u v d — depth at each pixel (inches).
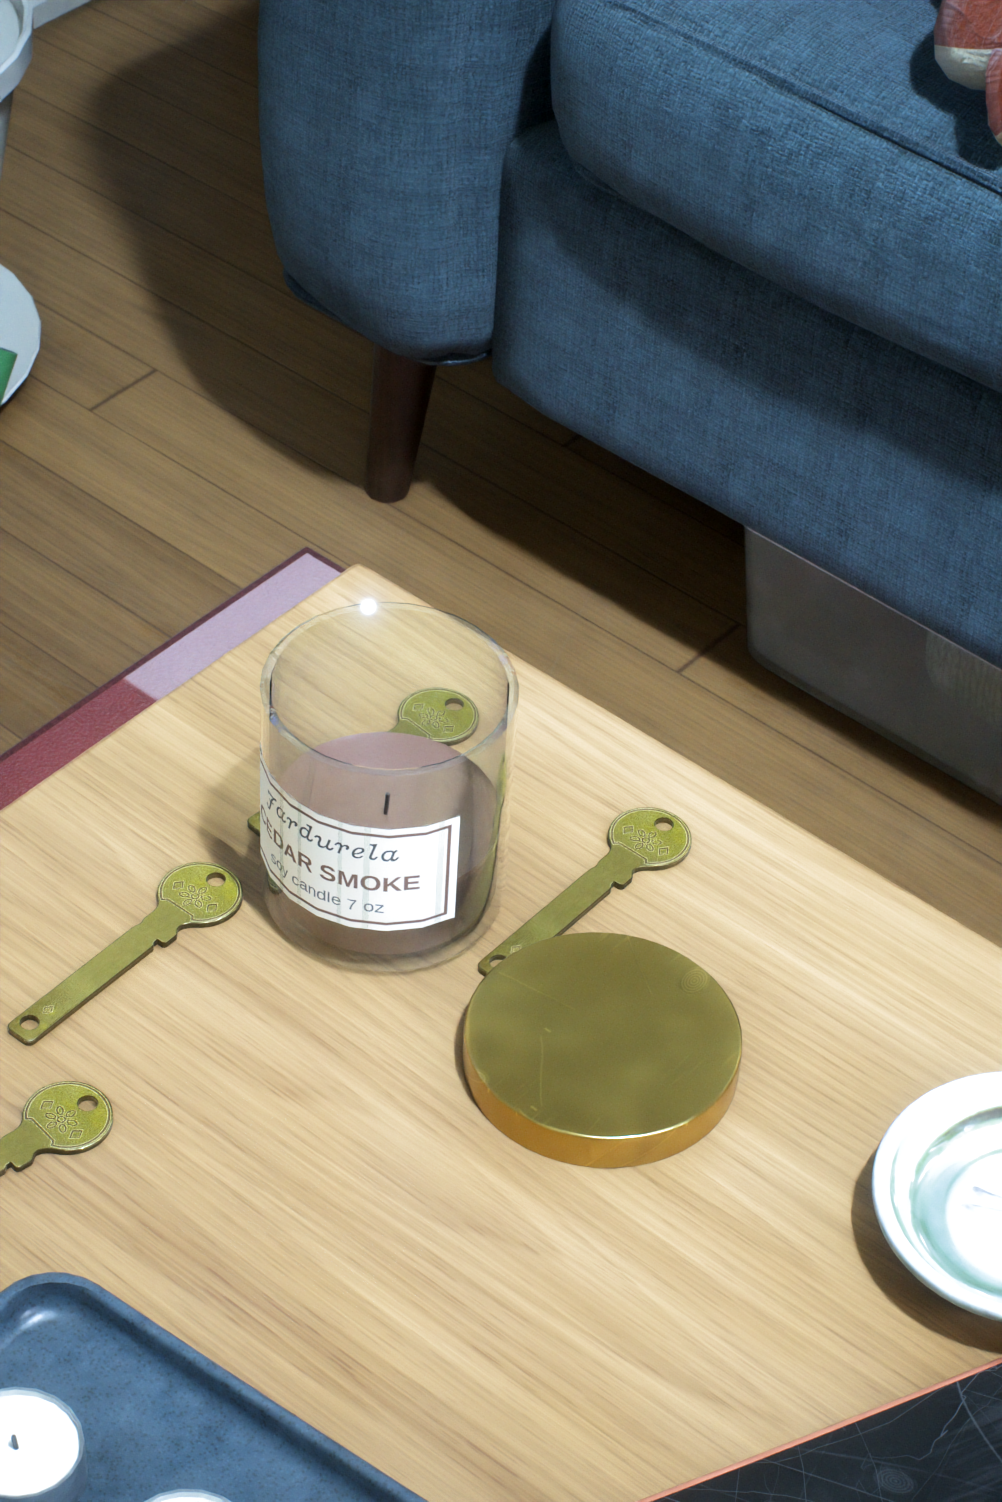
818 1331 36.32
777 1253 37.14
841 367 60.47
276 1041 39.21
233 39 89.32
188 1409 34.88
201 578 71.83
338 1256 36.82
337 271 66.44
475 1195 37.59
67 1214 37.06
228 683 43.95
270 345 78.45
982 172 54.82
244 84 87.51
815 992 40.23
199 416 76.21
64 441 75.29
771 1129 38.54
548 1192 37.67
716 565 73.01
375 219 64.85
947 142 55.48
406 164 63.77
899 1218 36.75
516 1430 35.13
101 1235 36.86
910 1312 36.57
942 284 55.87
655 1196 37.70
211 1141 37.99
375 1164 37.86
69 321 78.87
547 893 41.29
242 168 84.31
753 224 58.08
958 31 54.16
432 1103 38.60
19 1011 39.35
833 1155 38.28
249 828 41.87
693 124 57.88
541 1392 35.53
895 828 66.97
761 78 57.05
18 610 70.76
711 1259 37.04
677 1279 36.80
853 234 56.62
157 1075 38.71
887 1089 39.09
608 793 42.70
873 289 56.96
